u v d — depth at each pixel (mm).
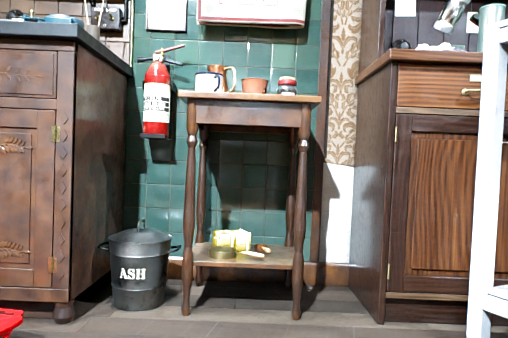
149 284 1409
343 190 1793
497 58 1023
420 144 1355
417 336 1291
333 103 1777
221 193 1784
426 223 1364
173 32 1759
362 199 1619
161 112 1647
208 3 1665
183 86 1767
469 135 1362
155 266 1414
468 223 1364
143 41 1760
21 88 1232
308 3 1755
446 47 1382
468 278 1370
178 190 1784
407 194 1358
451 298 1370
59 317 1261
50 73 1230
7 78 1231
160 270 1434
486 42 1049
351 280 1736
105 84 1499
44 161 1242
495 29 1029
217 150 1778
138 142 1776
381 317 1372
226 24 1710
